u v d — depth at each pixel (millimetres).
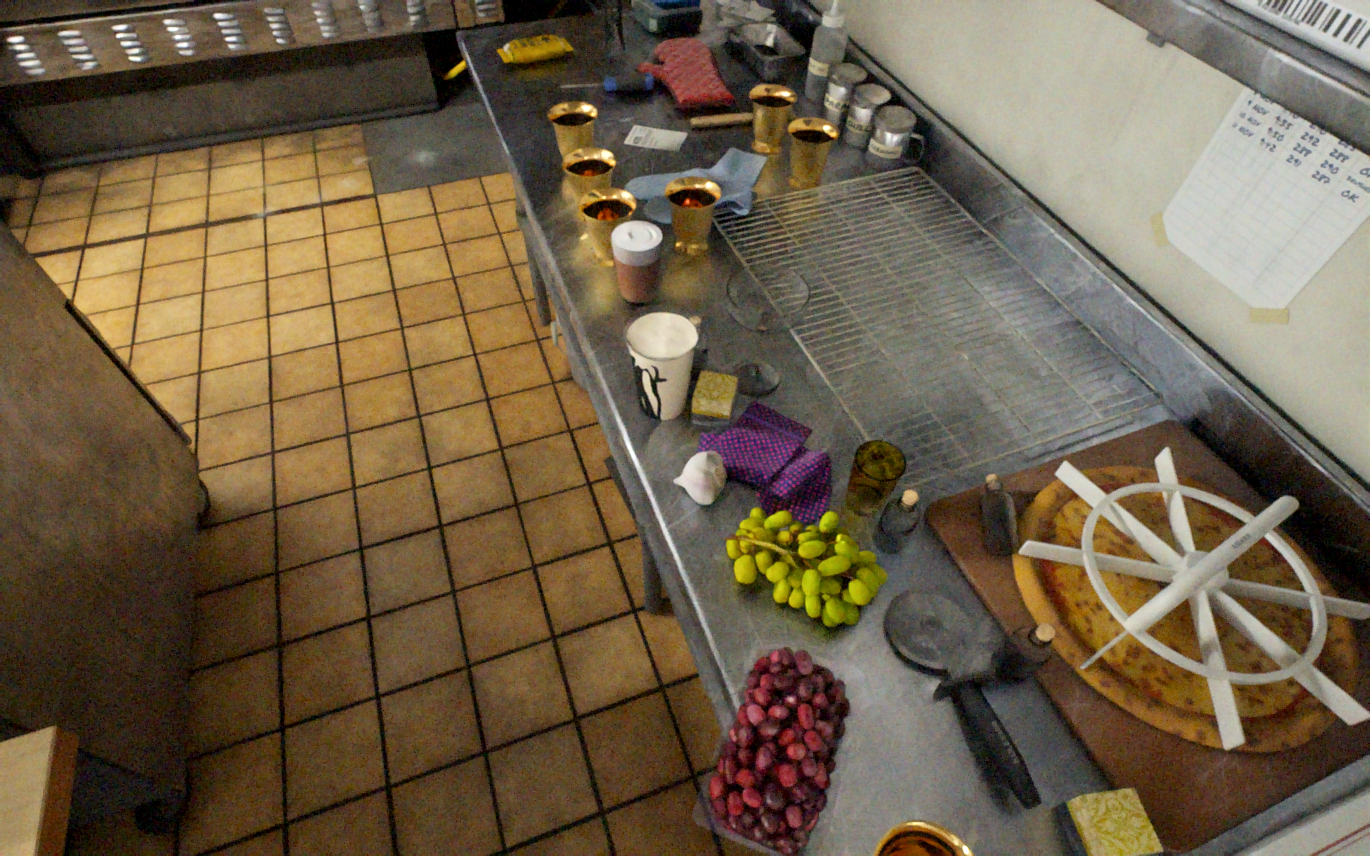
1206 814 667
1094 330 1061
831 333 1076
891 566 835
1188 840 653
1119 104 986
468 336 2303
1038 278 1132
